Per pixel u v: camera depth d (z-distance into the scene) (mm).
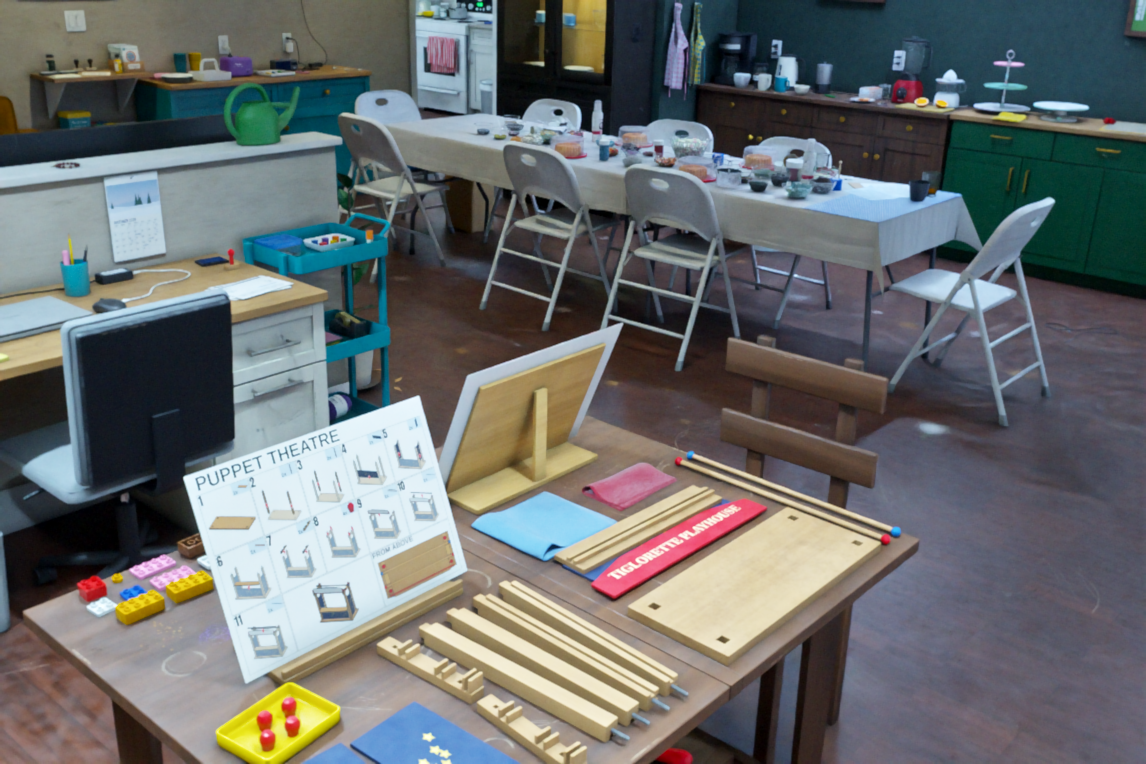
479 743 1491
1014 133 6405
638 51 7302
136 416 2786
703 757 2276
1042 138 6311
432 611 1788
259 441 3421
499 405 2069
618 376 4898
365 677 1626
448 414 4457
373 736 1499
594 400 4635
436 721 1530
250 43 7591
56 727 2669
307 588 1670
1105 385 4961
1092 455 4268
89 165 3427
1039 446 4331
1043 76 6658
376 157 6103
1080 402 4766
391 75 8527
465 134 6188
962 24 6892
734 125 7634
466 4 12031
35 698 2766
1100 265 6272
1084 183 6221
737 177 5005
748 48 7733
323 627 1682
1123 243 6165
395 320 5521
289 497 1666
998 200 6553
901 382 4926
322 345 3495
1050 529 3713
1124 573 3466
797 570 1901
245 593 1601
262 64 7697
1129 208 6102
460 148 5998
